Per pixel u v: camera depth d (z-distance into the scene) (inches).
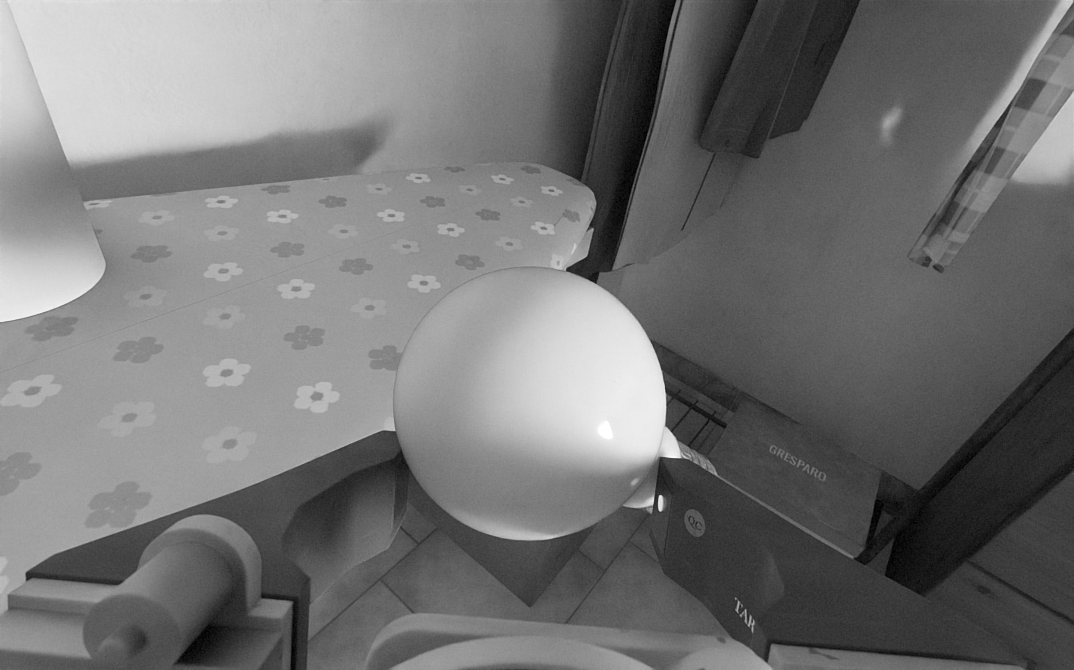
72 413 9.82
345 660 38.38
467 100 32.25
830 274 52.30
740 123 32.93
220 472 9.38
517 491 5.15
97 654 2.70
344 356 12.06
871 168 46.77
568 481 5.16
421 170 20.54
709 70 33.72
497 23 31.18
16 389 10.03
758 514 5.16
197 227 15.09
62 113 18.13
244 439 9.98
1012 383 46.82
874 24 42.78
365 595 42.02
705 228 58.16
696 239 59.30
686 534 5.55
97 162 19.53
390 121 28.65
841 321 53.44
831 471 49.30
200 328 12.03
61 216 11.32
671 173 37.40
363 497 5.35
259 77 22.46
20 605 3.19
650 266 64.25
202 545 3.12
